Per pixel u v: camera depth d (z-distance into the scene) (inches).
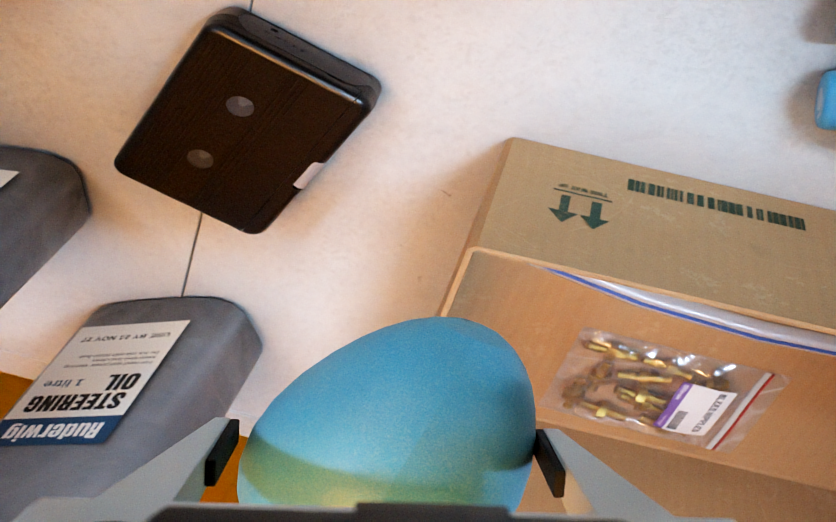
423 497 8.18
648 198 18.52
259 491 8.56
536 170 18.63
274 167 19.70
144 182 20.53
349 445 8.24
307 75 18.22
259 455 8.67
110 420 20.17
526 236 16.73
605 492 7.40
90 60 20.15
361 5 18.34
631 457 24.21
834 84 16.87
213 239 22.78
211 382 22.17
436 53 18.73
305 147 19.26
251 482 8.67
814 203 19.46
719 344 22.10
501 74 18.78
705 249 17.41
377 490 8.14
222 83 18.62
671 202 18.55
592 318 22.24
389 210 21.36
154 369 21.45
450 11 18.12
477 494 8.37
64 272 24.33
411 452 8.18
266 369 25.40
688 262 16.97
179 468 7.58
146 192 22.20
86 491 18.69
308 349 24.65
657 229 17.67
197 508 3.99
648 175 19.25
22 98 21.07
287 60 18.15
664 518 5.43
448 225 21.36
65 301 25.01
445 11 18.14
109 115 20.98
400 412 8.29
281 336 24.51
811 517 23.64
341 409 8.40
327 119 18.75
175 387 21.23
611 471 7.97
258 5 18.70
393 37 18.66
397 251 22.08
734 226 18.24
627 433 24.50
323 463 8.26
